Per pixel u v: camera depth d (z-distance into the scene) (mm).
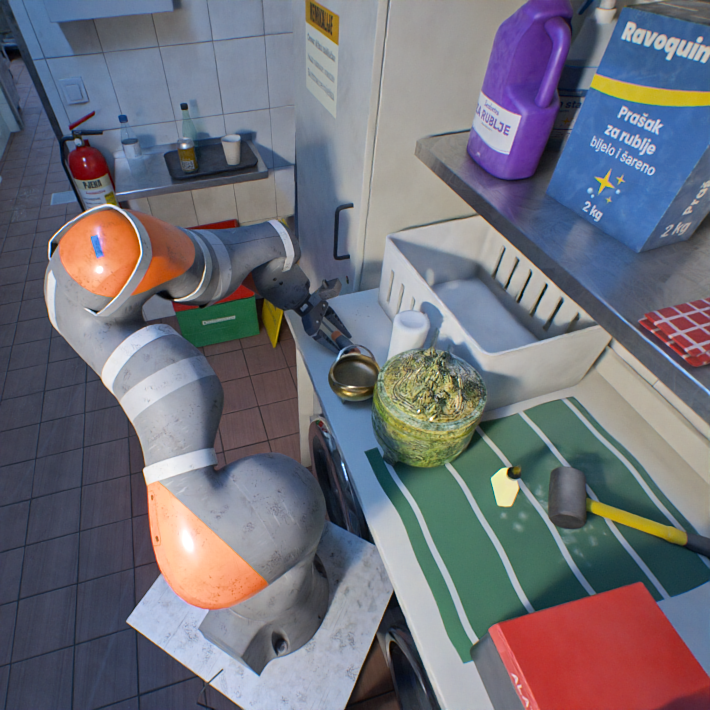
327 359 1079
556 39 644
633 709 493
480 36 852
